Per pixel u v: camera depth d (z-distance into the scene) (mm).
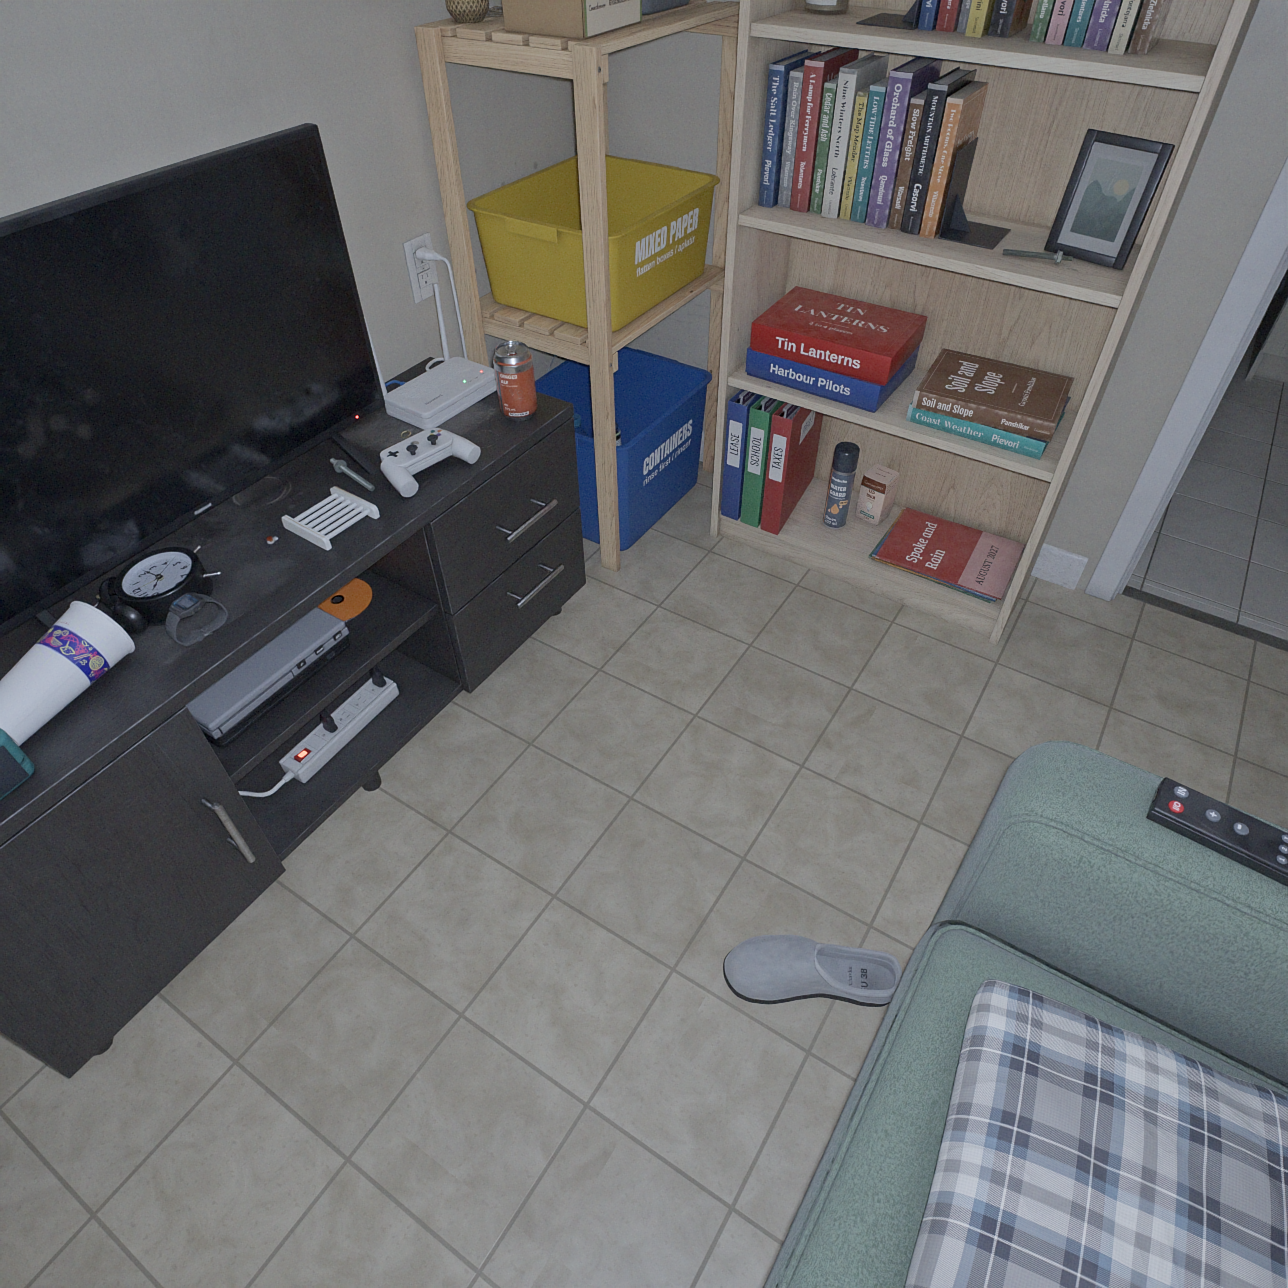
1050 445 1560
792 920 1348
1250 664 1739
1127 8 1120
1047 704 1665
